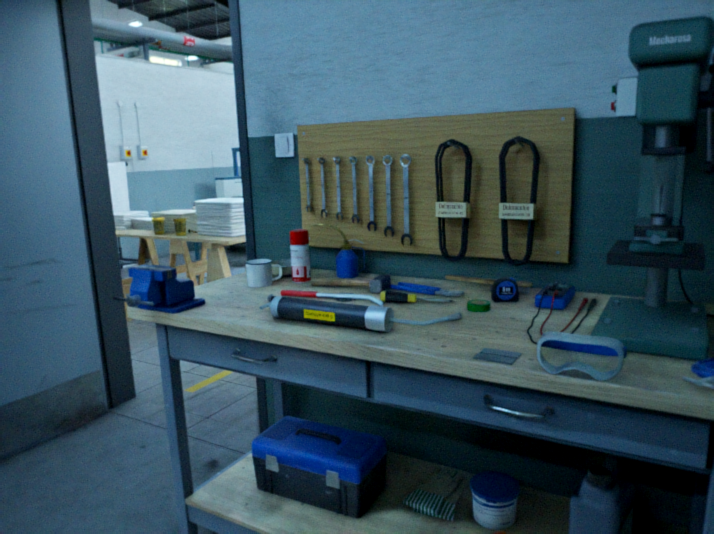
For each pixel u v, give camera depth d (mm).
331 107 1976
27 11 2487
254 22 2070
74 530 2056
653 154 1154
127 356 3150
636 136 1517
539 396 1145
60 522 2105
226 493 1841
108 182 2966
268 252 2247
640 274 1577
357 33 1872
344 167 1959
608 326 1224
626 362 1110
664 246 1155
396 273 1972
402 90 1831
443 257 1870
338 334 1347
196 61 22826
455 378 1234
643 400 991
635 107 1164
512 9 1613
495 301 1578
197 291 1834
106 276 2997
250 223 2255
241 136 2193
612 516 1348
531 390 1151
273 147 2135
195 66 22801
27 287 2591
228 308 1613
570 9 1538
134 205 7397
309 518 1700
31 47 2516
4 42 2418
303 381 1457
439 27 1730
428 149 1791
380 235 1939
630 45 1119
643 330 1189
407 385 1300
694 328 1165
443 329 1358
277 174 2150
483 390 1205
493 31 1652
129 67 7170
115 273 3044
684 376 1033
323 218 2044
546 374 1072
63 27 2683
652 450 1053
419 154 1810
